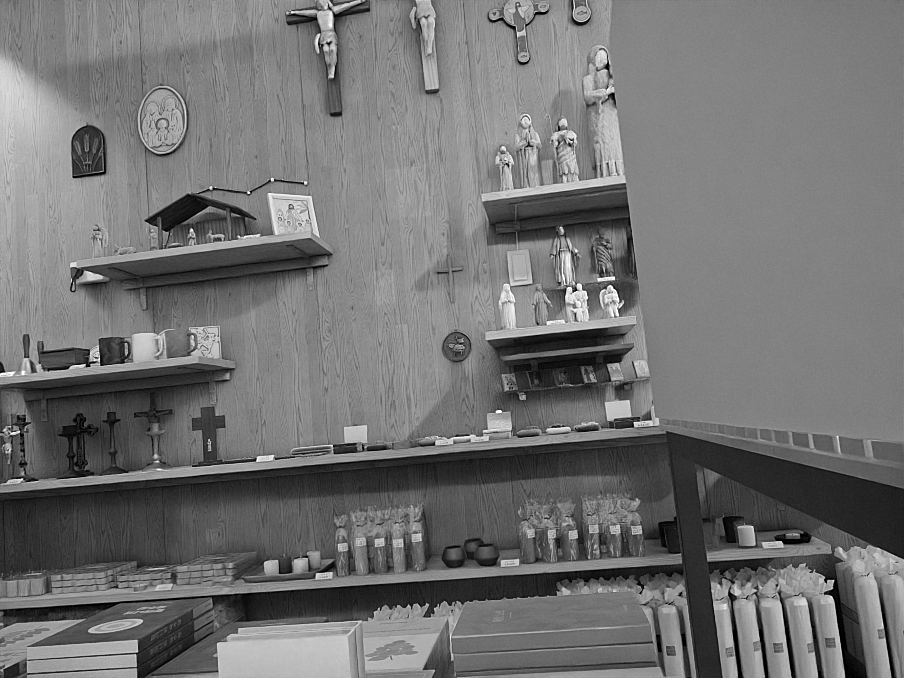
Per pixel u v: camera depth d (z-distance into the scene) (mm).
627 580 2274
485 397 2486
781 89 456
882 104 321
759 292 563
